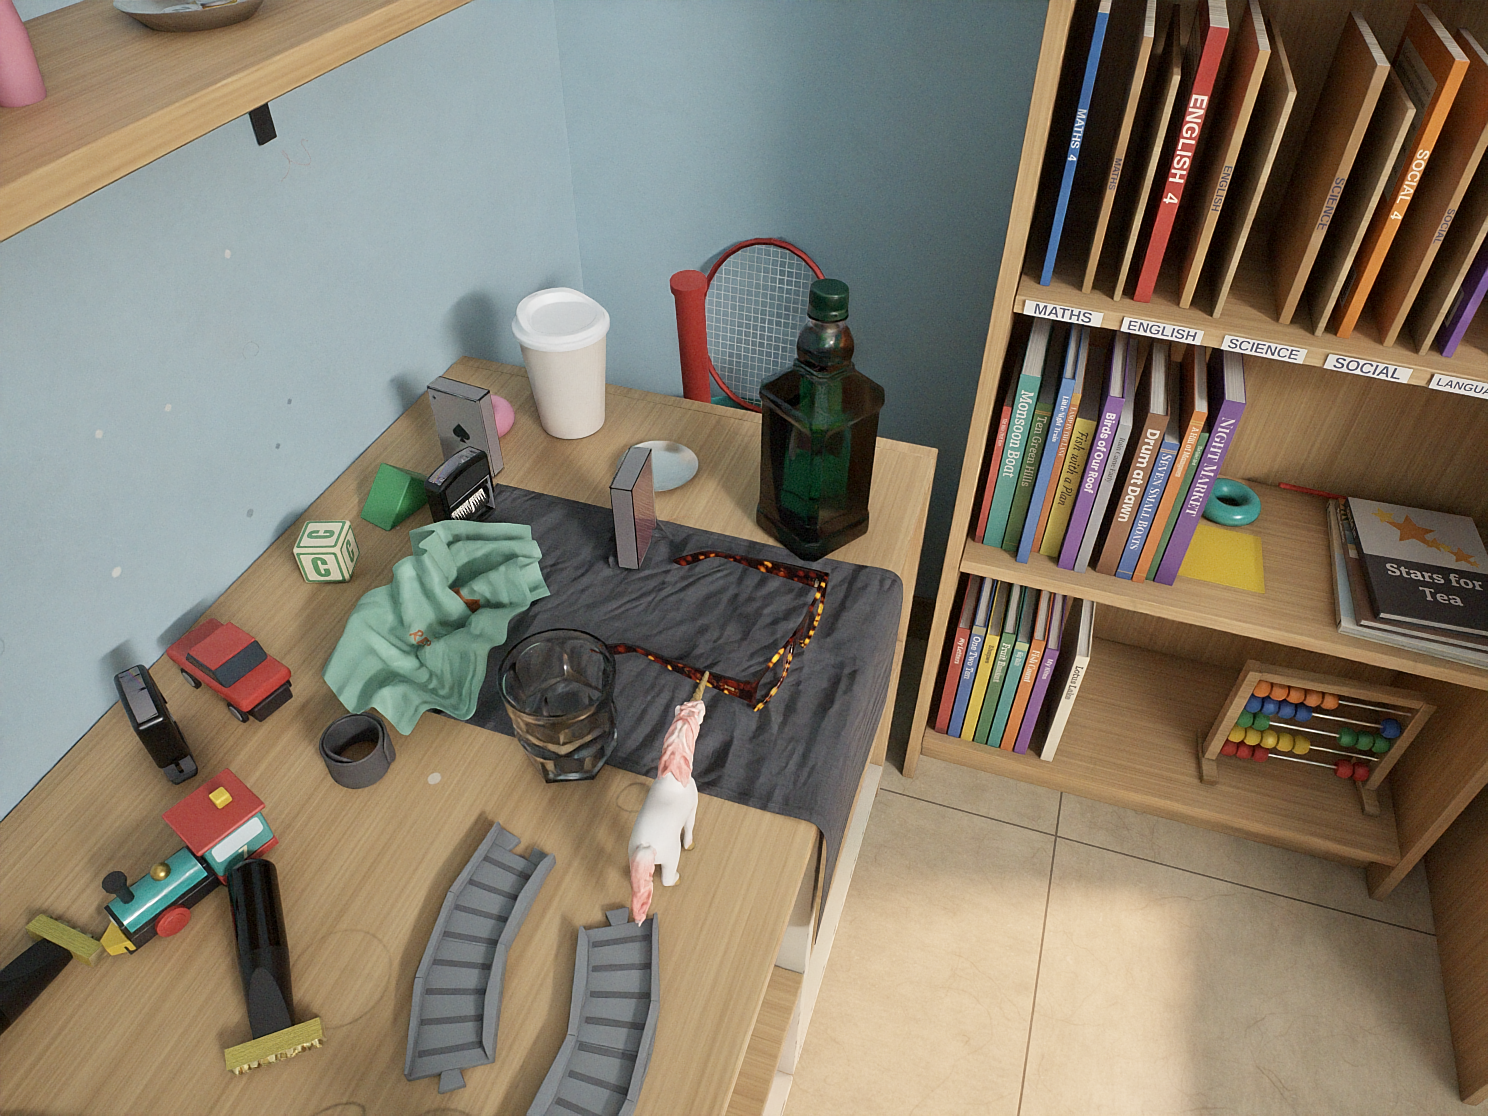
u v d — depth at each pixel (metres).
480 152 1.083
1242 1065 1.148
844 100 1.124
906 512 0.945
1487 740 1.102
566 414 0.995
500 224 1.157
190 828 0.619
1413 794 1.250
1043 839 1.371
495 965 0.608
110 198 0.666
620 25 1.146
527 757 0.736
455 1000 0.598
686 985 0.613
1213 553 1.157
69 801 0.699
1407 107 0.741
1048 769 1.338
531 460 0.996
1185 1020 1.188
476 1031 0.585
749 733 0.753
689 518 0.935
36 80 0.461
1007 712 1.310
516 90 1.122
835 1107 1.115
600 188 1.294
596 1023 0.590
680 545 0.905
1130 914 1.290
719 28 1.114
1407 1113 1.105
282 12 0.576
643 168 1.257
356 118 0.883
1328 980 1.223
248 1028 0.587
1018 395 1.024
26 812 0.692
